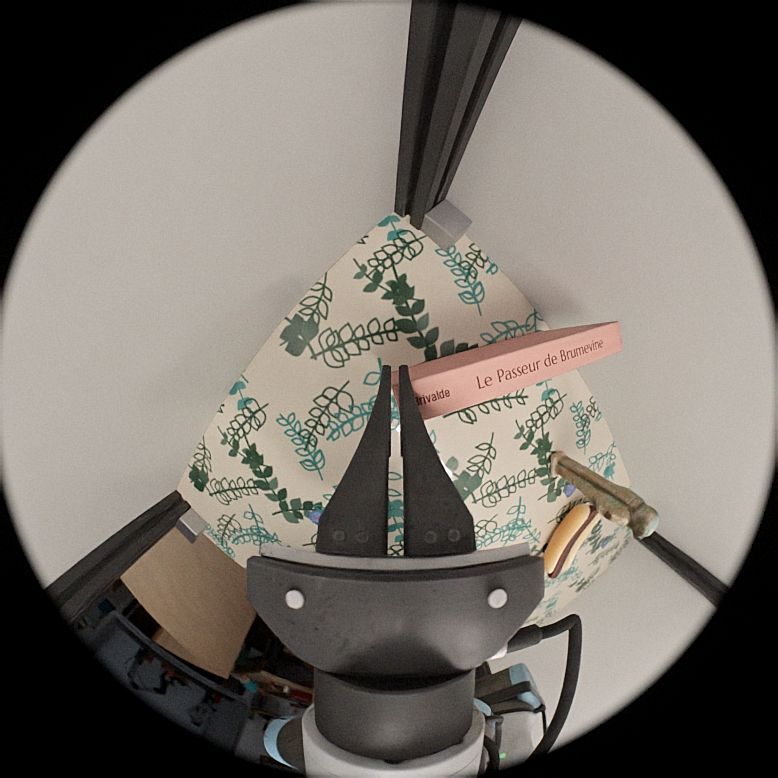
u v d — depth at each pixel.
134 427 0.121
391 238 0.239
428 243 0.241
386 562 0.069
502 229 0.185
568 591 0.329
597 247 0.113
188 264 0.089
